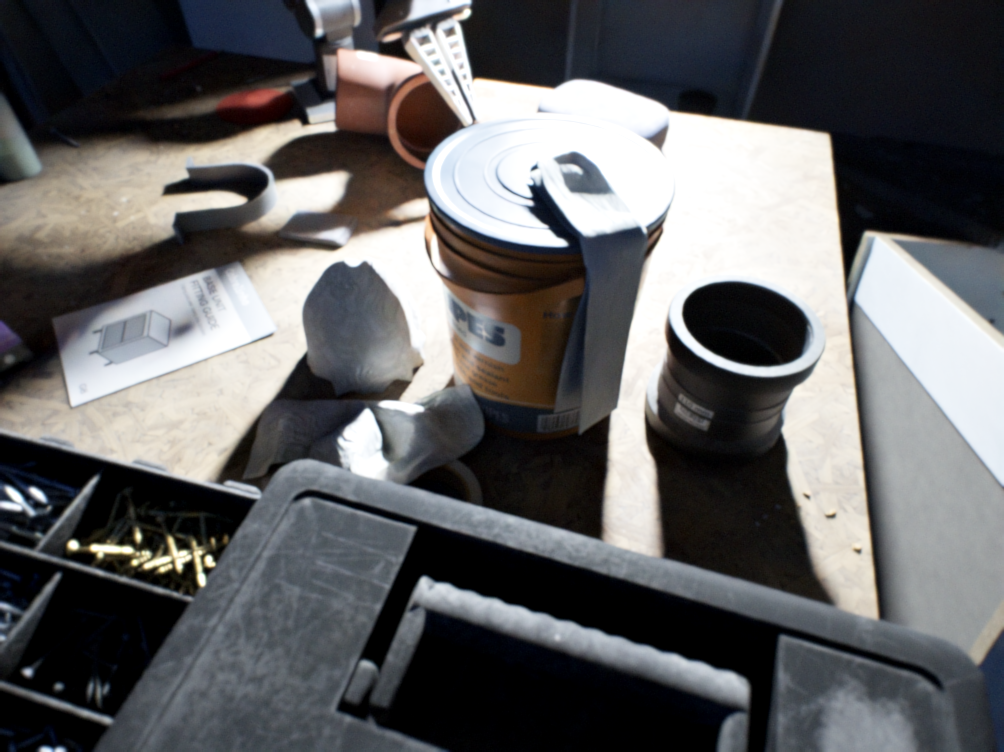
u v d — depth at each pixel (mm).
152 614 444
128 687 399
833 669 283
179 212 833
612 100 982
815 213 895
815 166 980
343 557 316
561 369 548
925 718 270
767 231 866
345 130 1044
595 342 496
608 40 2509
